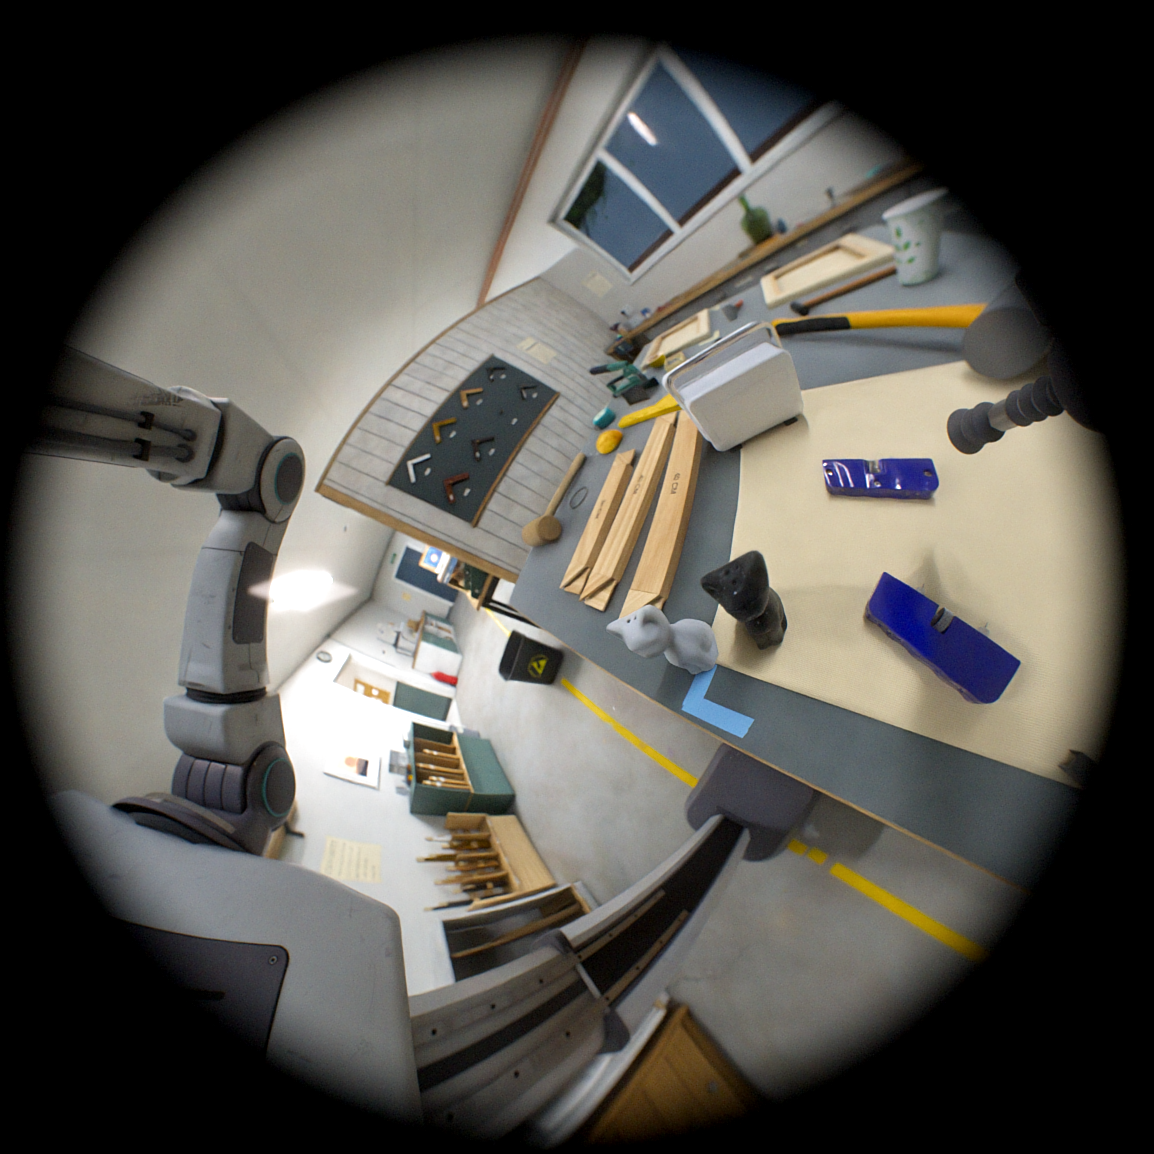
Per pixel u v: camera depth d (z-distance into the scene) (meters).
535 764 1.565
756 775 0.396
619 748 1.122
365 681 2.991
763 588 0.090
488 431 1.237
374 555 4.645
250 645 0.084
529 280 0.905
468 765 1.693
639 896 0.151
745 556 0.093
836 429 0.097
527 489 1.459
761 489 0.185
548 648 1.789
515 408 1.277
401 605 6.110
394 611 5.891
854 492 0.086
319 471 1.164
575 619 0.379
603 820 0.910
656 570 0.262
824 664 0.096
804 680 0.107
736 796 0.404
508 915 0.464
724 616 0.192
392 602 5.947
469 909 0.445
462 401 1.086
